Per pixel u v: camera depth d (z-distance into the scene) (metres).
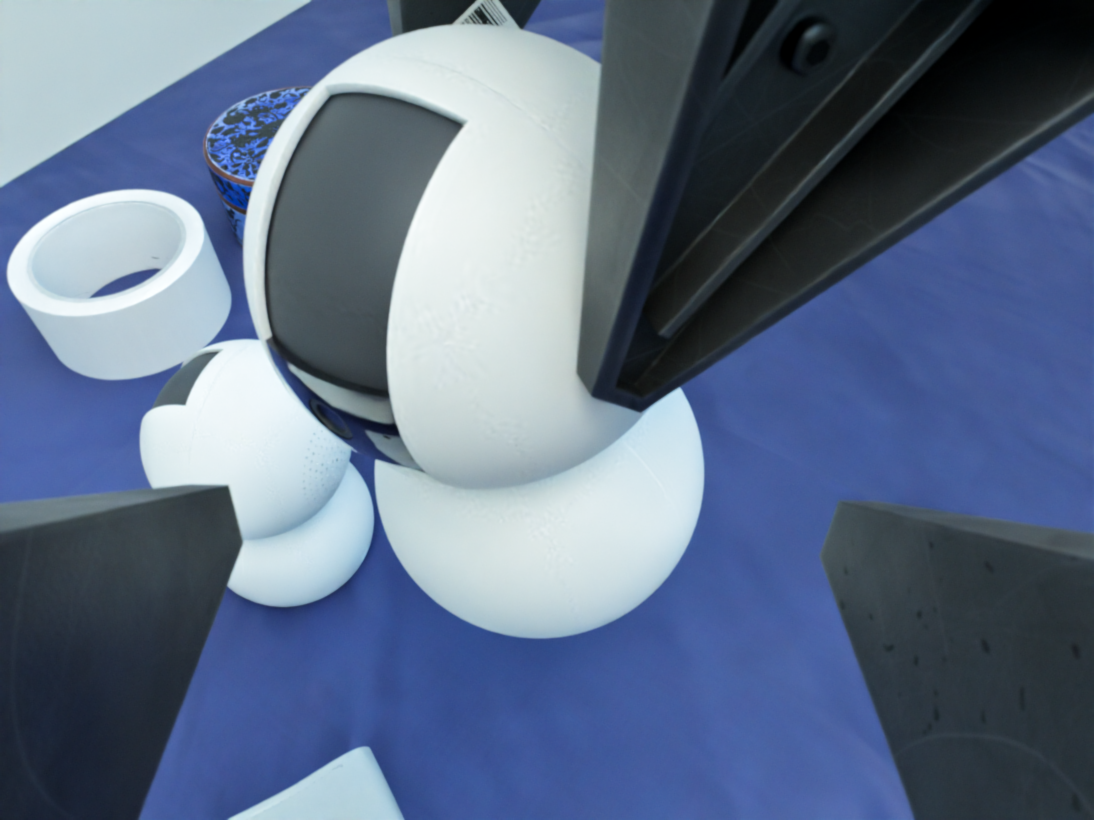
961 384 0.447
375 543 0.395
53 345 0.453
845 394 0.445
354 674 0.357
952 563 0.084
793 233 0.108
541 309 0.115
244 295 0.500
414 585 0.382
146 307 0.432
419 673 0.357
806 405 0.441
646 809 0.322
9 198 0.561
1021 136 0.090
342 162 0.119
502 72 0.119
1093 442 0.423
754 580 0.380
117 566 0.082
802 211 0.108
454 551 0.167
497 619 0.176
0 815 0.064
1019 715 0.073
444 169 0.112
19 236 0.537
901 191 0.099
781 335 0.471
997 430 0.428
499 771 0.332
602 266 0.101
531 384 0.120
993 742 0.076
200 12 0.637
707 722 0.342
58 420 0.445
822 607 0.371
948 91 0.097
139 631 0.087
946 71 0.098
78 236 0.479
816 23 0.088
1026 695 0.072
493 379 0.118
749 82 0.093
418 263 0.112
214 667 0.360
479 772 0.332
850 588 0.110
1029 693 0.071
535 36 0.131
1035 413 0.435
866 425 0.432
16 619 0.065
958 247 0.513
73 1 0.556
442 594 0.177
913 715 0.092
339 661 0.361
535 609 0.170
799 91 0.096
